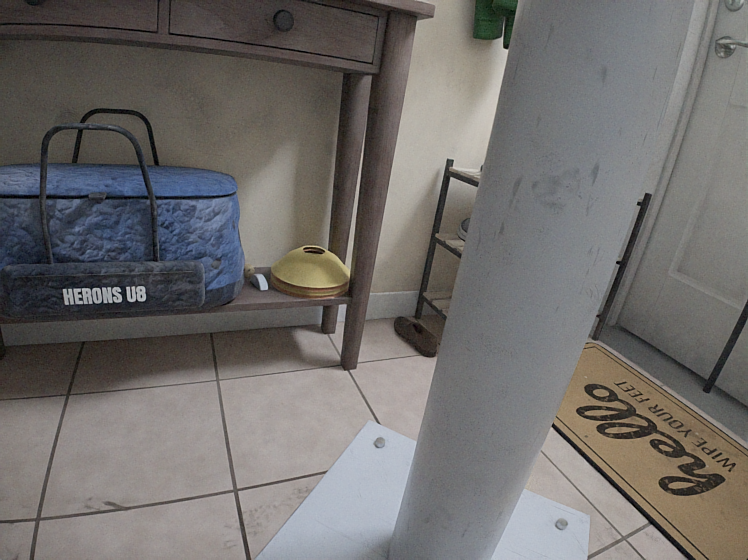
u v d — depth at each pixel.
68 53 0.749
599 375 1.166
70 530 0.561
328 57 0.733
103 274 0.678
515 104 0.334
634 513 0.738
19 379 0.822
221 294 0.820
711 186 1.162
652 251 1.345
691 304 1.230
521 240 0.348
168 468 0.702
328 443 0.816
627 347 1.352
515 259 0.355
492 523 0.471
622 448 0.894
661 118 0.313
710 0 1.055
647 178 1.248
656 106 0.300
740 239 1.092
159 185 0.705
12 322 0.699
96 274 0.674
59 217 0.642
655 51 0.279
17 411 0.743
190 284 0.746
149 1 0.592
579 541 0.660
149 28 0.608
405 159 1.129
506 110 0.346
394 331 1.250
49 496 0.602
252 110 0.933
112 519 0.594
